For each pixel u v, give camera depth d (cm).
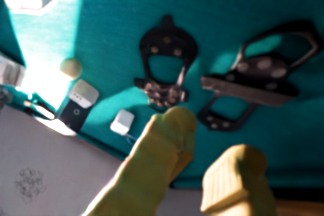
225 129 15.9
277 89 5.5
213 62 10.1
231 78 9.2
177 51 12.5
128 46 18.0
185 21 8.6
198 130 23.3
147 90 24.2
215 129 18.1
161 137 6.3
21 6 14.1
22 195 213.8
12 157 234.5
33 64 40.5
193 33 9.1
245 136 13.5
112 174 179.5
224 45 7.5
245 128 12.6
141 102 30.3
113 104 39.5
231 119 14.0
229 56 7.9
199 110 18.8
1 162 240.2
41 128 228.3
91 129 75.8
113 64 24.3
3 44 34.7
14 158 232.7
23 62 41.8
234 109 12.3
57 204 193.9
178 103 21.8
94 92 37.5
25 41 29.8
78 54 26.8
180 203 139.6
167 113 7.1
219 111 15.1
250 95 8.3
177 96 19.8
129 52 19.1
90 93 37.2
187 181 46.9
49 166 209.9
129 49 18.4
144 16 11.4
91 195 182.3
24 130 238.3
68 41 24.1
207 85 12.7
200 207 126.7
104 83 32.4
